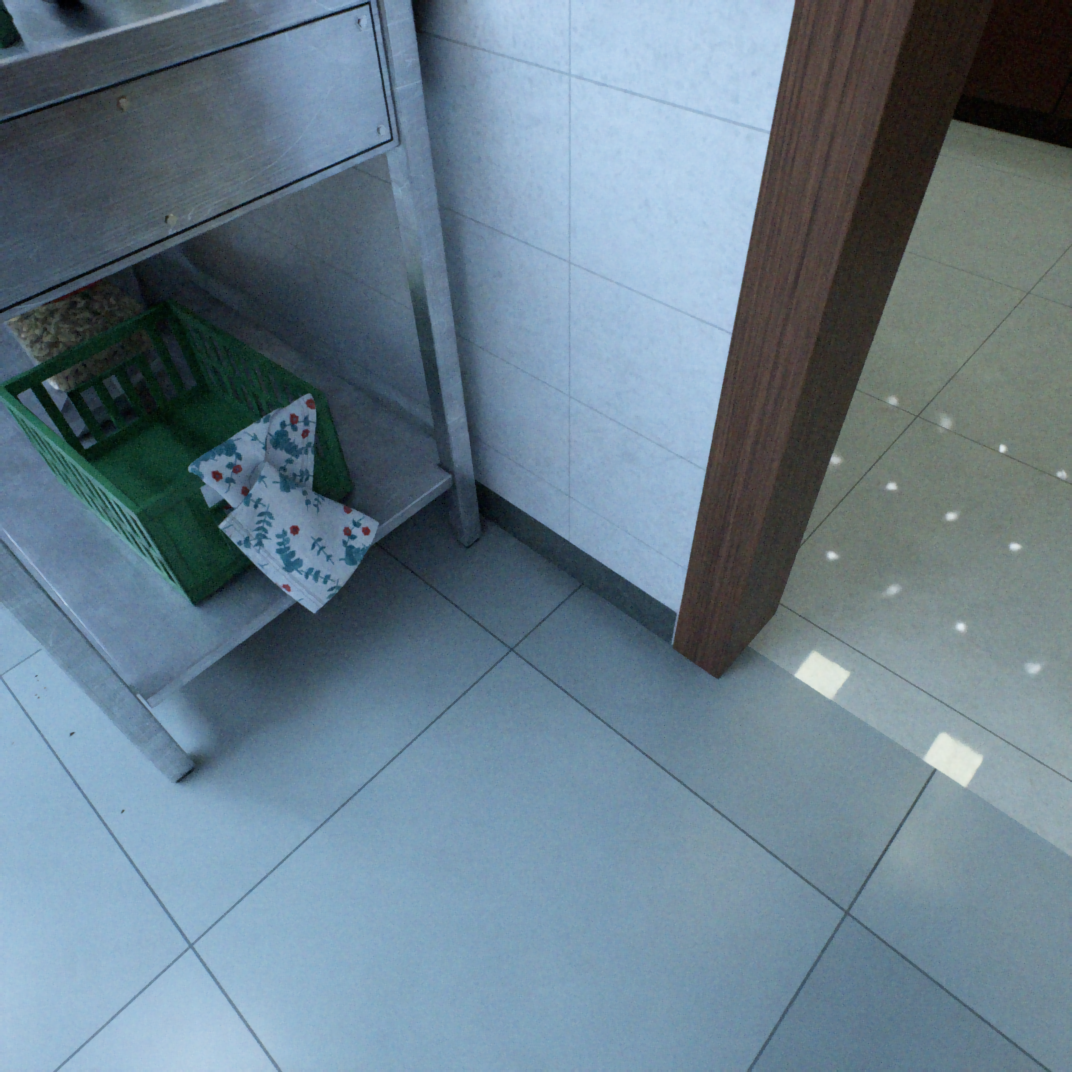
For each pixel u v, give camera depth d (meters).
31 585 0.795
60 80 0.573
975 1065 0.879
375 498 1.225
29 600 0.802
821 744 1.139
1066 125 2.348
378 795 1.113
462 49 0.831
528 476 1.263
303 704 1.214
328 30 0.738
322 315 1.442
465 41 0.822
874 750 1.130
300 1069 0.901
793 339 0.749
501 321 1.068
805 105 0.613
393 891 1.026
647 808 1.086
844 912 0.989
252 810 1.105
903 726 1.153
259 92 0.719
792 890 1.009
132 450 1.306
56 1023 0.941
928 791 1.087
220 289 1.719
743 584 1.027
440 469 1.262
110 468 1.279
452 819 1.086
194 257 1.715
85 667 0.899
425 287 0.997
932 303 1.863
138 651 1.051
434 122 0.928
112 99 0.634
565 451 1.146
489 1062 0.898
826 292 0.695
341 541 1.138
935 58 0.600
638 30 0.680
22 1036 0.933
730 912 0.994
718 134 0.685
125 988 0.963
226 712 1.210
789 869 1.026
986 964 0.945
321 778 1.133
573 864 1.040
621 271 0.860
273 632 1.306
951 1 0.568
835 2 0.557
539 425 1.153
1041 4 2.206
